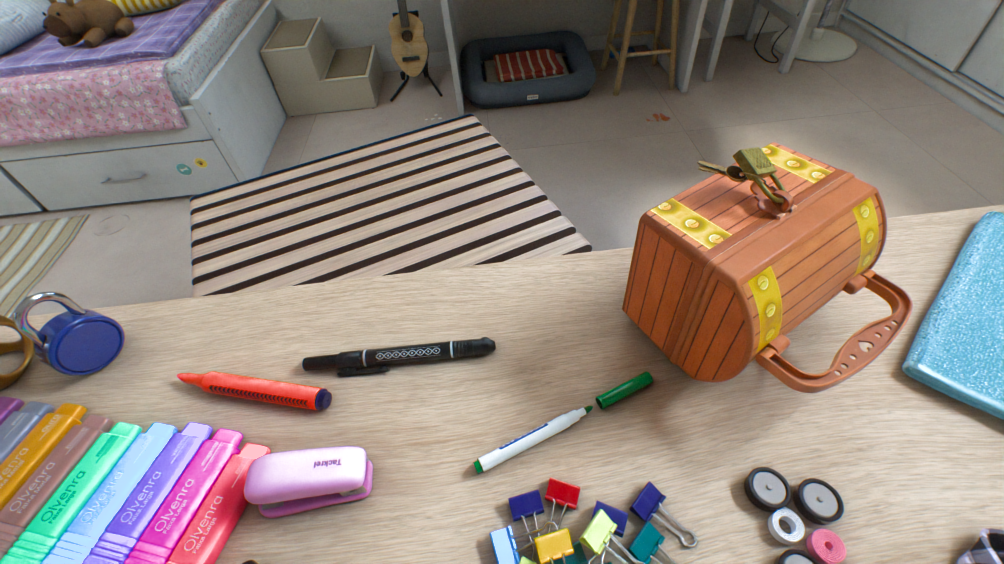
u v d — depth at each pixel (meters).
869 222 0.289
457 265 0.835
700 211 0.285
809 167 0.307
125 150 1.610
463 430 0.314
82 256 1.595
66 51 1.531
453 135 1.131
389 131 2.032
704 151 1.793
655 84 2.176
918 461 0.283
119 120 1.526
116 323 0.363
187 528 0.271
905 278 0.378
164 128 1.550
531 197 0.952
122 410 0.339
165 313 0.400
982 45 1.800
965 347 0.320
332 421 0.324
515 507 0.273
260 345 0.371
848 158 1.710
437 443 0.309
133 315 0.400
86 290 1.483
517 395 0.329
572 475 0.290
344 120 2.121
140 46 1.506
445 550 0.266
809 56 2.222
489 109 2.110
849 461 0.286
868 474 0.280
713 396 0.319
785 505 0.263
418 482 0.292
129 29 1.620
